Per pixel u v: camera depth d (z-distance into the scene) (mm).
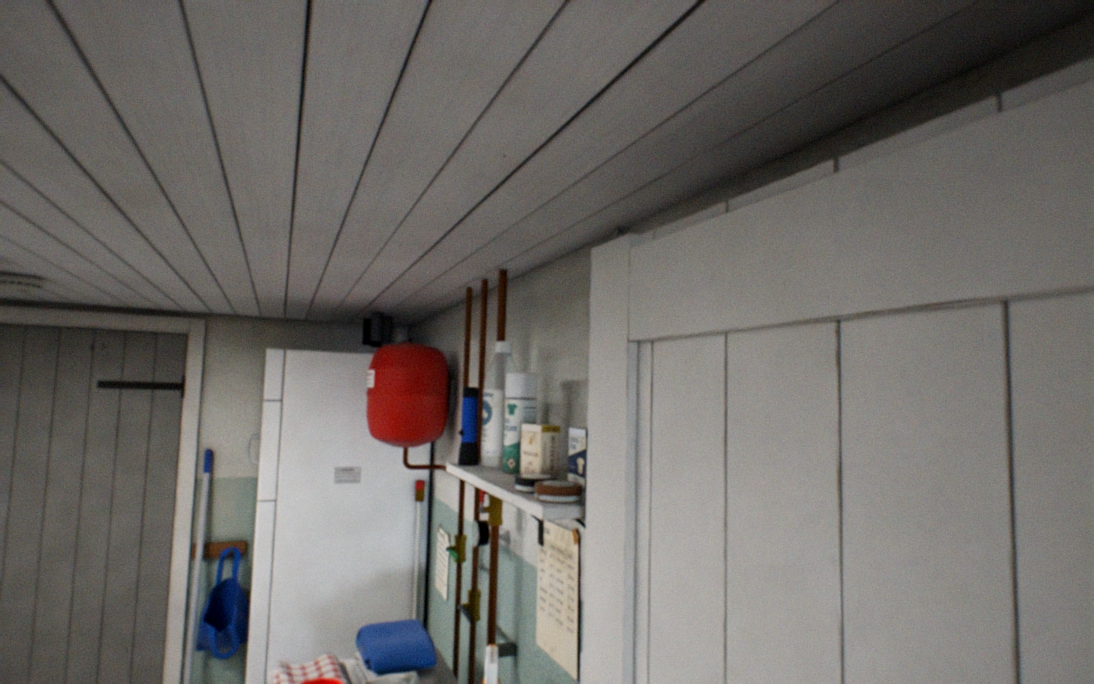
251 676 1953
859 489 465
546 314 1355
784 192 529
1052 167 349
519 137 702
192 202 989
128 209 1039
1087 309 343
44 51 546
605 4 459
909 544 428
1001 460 378
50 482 2268
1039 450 360
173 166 826
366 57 544
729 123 650
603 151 735
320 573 2053
